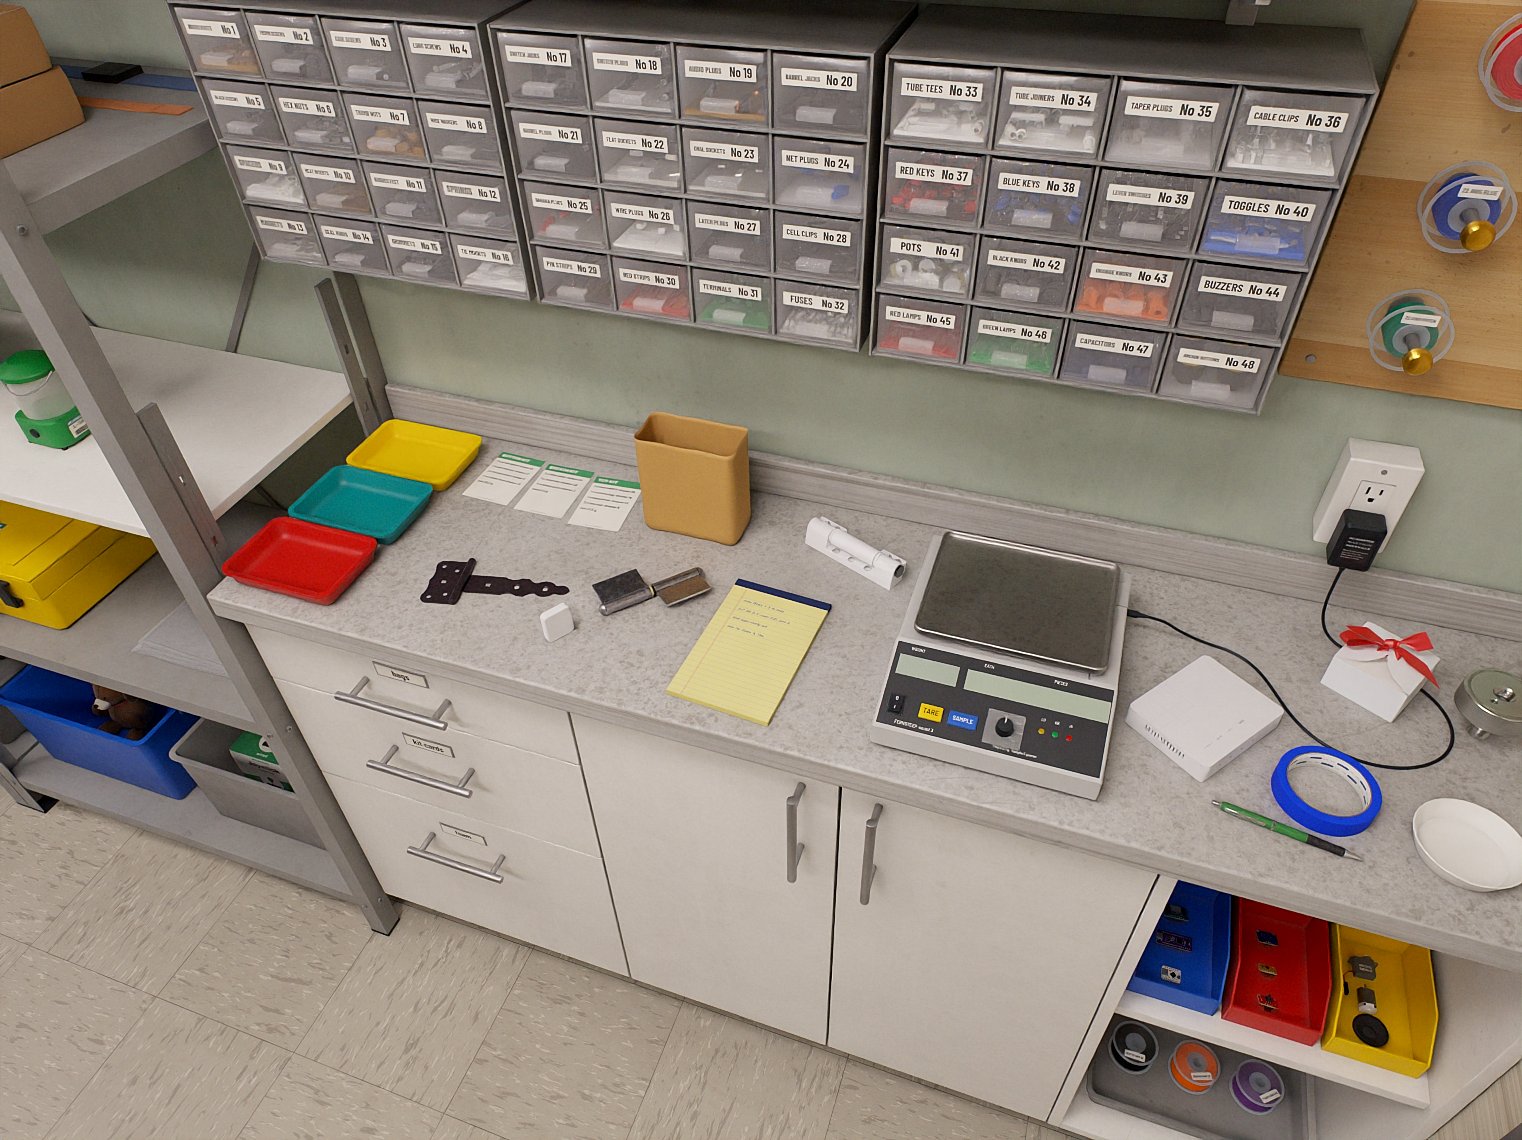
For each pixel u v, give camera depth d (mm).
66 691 2111
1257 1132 1517
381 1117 1689
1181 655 1193
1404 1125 1250
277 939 1929
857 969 1438
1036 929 1218
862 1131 1653
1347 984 1293
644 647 1227
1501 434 1063
